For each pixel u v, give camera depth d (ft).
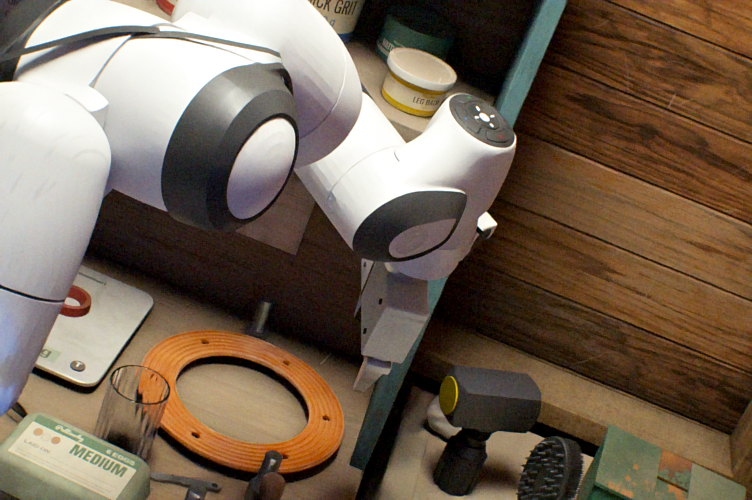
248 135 2.905
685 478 5.859
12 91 2.809
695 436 6.509
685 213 6.172
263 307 6.085
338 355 6.327
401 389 6.807
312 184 4.300
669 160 6.082
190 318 6.181
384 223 4.148
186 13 3.238
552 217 6.284
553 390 6.426
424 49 5.379
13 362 2.836
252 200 2.985
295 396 5.976
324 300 6.254
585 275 6.380
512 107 4.954
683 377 6.517
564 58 5.969
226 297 6.332
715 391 6.520
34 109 2.778
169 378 5.675
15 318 2.796
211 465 5.443
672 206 6.168
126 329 5.862
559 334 6.529
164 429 5.438
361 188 4.167
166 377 5.684
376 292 4.763
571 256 6.351
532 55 4.861
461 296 6.529
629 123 6.041
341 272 6.180
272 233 6.145
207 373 5.903
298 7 3.292
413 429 6.063
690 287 6.319
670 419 6.556
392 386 5.526
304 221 6.095
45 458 4.826
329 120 3.486
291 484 5.508
